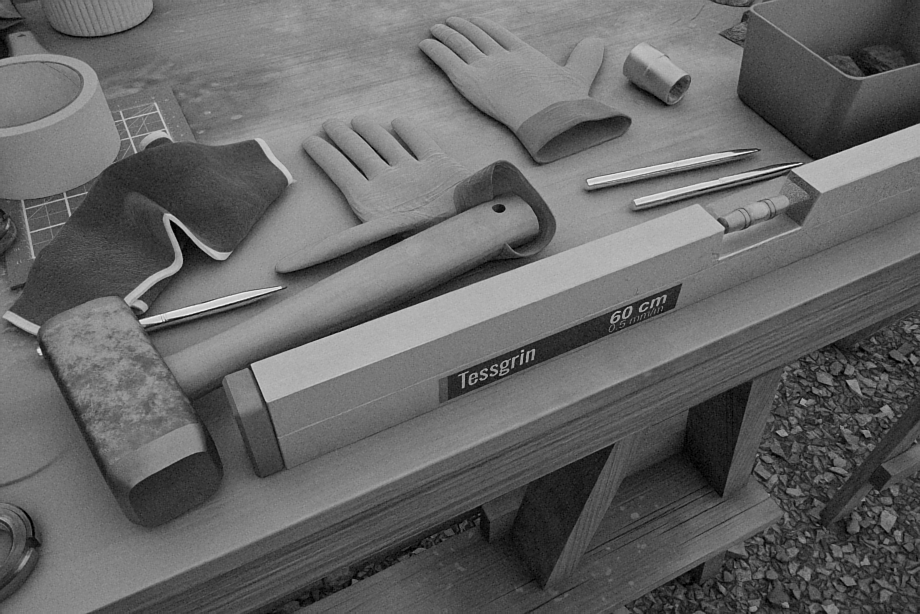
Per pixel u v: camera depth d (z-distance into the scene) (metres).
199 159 0.475
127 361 0.357
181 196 0.468
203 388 0.375
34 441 0.382
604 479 0.665
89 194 0.469
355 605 0.777
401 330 0.358
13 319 0.426
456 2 0.705
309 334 0.397
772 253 0.452
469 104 0.590
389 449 0.380
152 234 0.462
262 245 0.480
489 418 0.393
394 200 0.496
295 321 0.395
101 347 0.362
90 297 0.432
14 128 0.474
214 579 0.372
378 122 0.573
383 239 0.485
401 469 0.372
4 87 0.531
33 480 0.367
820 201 0.437
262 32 0.664
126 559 0.340
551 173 0.532
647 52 0.584
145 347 0.366
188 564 0.339
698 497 0.862
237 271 0.464
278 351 0.392
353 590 0.787
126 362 0.357
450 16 0.686
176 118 0.568
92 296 0.432
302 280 0.459
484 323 0.365
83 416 0.338
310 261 0.452
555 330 0.399
